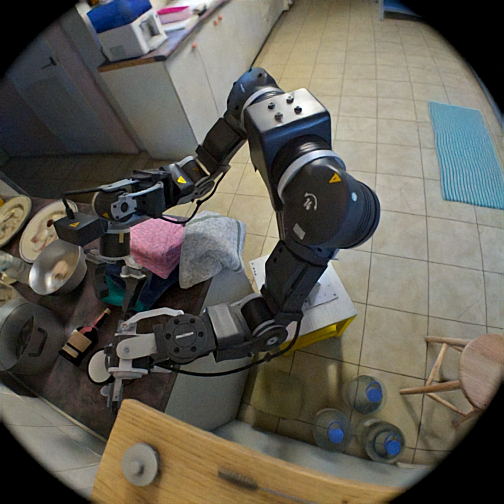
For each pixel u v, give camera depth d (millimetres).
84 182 2471
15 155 3191
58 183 2585
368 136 1968
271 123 355
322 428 1138
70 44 1575
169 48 1473
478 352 777
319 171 313
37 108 2241
